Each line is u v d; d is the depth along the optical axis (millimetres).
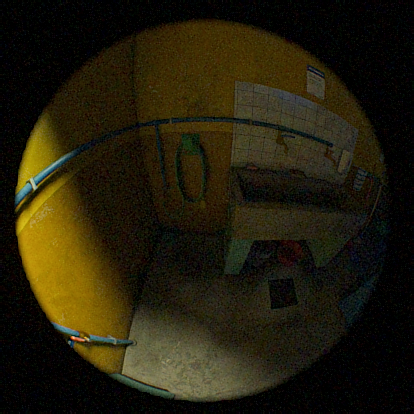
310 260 1229
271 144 881
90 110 393
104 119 518
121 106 618
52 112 184
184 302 1007
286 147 708
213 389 370
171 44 433
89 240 536
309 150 837
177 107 785
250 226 736
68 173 378
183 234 1608
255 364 526
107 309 572
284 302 927
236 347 680
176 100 751
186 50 479
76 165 418
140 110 792
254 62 501
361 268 899
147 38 359
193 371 518
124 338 632
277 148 891
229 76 608
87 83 282
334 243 918
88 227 533
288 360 472
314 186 929
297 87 547
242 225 736
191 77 633
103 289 587
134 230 1013
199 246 1477
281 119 742
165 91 703
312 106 600
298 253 1259
